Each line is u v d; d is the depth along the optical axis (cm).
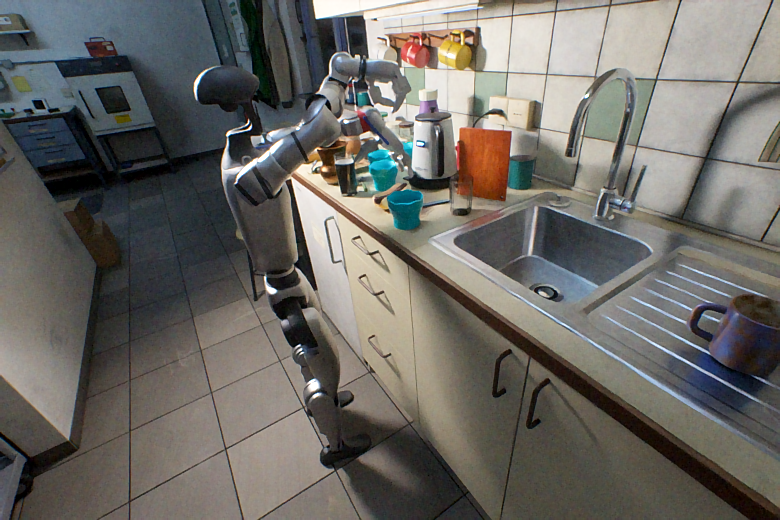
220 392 170.7
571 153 75.9
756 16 69.2
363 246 118.5
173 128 503.1
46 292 179.4
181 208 371.0
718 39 74.3
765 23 68.5
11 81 406.9
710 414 48.3
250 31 293.1
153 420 160.6
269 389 170.1
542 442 73.5
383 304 121.9
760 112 73.0
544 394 67.6
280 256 95.9
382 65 80.7
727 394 51.4
